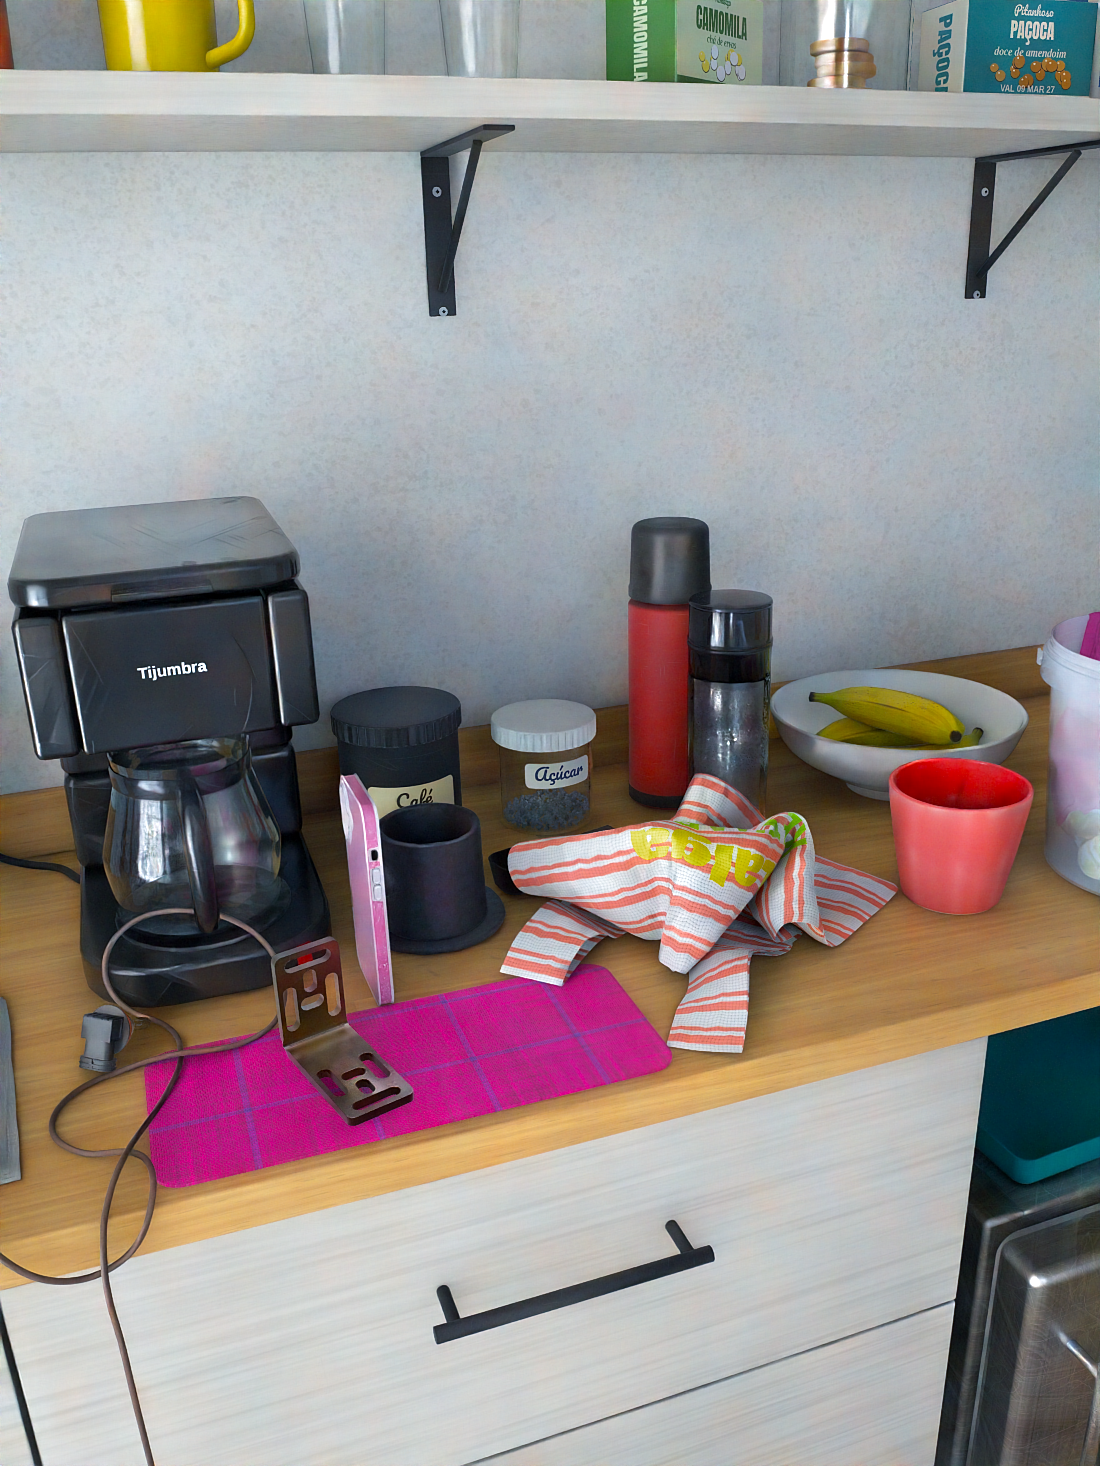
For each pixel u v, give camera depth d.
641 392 1.154
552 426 1.135
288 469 1.067
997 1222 1.009
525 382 1.113
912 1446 1.005
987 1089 1.166
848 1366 0.942
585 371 1.129
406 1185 0.716
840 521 1.273
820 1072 0.800
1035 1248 0.982
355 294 1.039
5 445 0.985
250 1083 0.764
